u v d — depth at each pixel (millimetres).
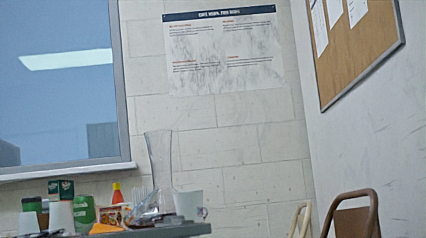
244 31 3311
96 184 3145
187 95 3239
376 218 1638
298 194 3178
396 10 1778
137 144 3188
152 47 3278
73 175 3128
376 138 2110
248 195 3167
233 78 3265
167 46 3280
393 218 2016
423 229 1766
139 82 3244
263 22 3324
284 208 3163
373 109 2112
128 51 3269
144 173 3164
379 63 1984
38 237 1470
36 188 3130
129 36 3284
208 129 3216
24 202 2396
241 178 3180
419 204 1779
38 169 3171
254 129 3226
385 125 2005
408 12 1719
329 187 2865
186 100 3237
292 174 3194
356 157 2374
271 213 3156
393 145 1948
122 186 3149
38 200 2409
